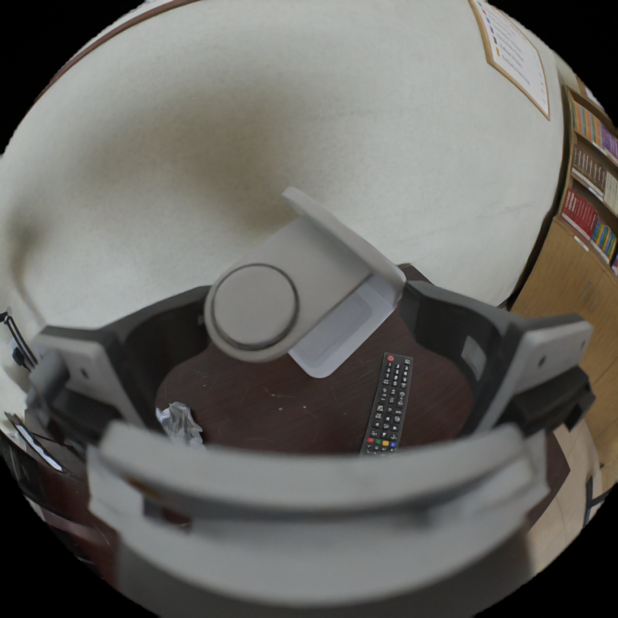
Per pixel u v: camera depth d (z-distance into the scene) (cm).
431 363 35.6
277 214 33.7
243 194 29.4
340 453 27.5
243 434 29.6
